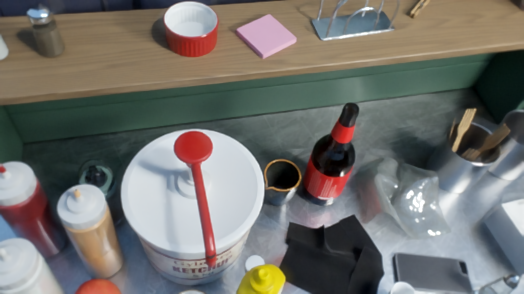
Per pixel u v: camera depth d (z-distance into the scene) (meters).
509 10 0.958
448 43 0.881
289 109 1.156
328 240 0.961
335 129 0.852
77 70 0.753
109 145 1.050
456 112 1.213
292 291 0.893
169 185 0.781
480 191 1.073
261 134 1.109
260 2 0.902
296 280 0.904
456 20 0.925
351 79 1.120
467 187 1.047
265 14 0.882
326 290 0.899
